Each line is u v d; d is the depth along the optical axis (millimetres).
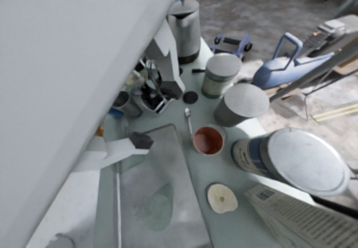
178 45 345
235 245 187
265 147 139
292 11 1745
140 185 246
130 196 239
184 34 314
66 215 351
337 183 112
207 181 234
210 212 211
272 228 170
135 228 213
